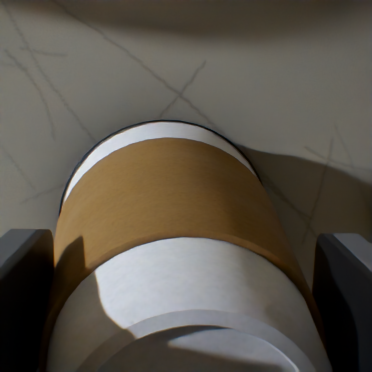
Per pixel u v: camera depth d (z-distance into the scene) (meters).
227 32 0.166
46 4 0.160
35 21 0.161
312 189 0.179
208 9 0.164
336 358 0.084
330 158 0.177
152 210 0.090
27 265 0.081
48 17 0.161
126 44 0.164
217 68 0.168
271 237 0.093
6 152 0.168
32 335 0.084
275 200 0.179
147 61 0.166
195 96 0.169
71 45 0.163
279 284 0.079
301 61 0.170
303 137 0.175
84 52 0.164
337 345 0.084
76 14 0.162
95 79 0.166
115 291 0.072
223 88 0.170
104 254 0.082
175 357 0.069
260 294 0.071
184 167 0.112
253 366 0.071
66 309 0.081
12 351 0.074
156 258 0.077
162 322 0.067
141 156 0.121
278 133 0.174
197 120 0.171
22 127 0.167
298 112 0.173
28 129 0.167
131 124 0.169
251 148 0.174
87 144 0.170
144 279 0.072
